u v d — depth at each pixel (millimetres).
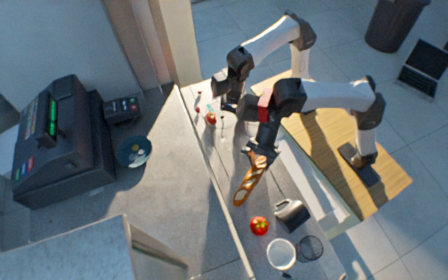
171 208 741
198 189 772
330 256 695
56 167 641
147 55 893
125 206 749
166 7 1480
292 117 1069
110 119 858
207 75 2358
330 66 2369
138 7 745
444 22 2877
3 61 684
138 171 815
